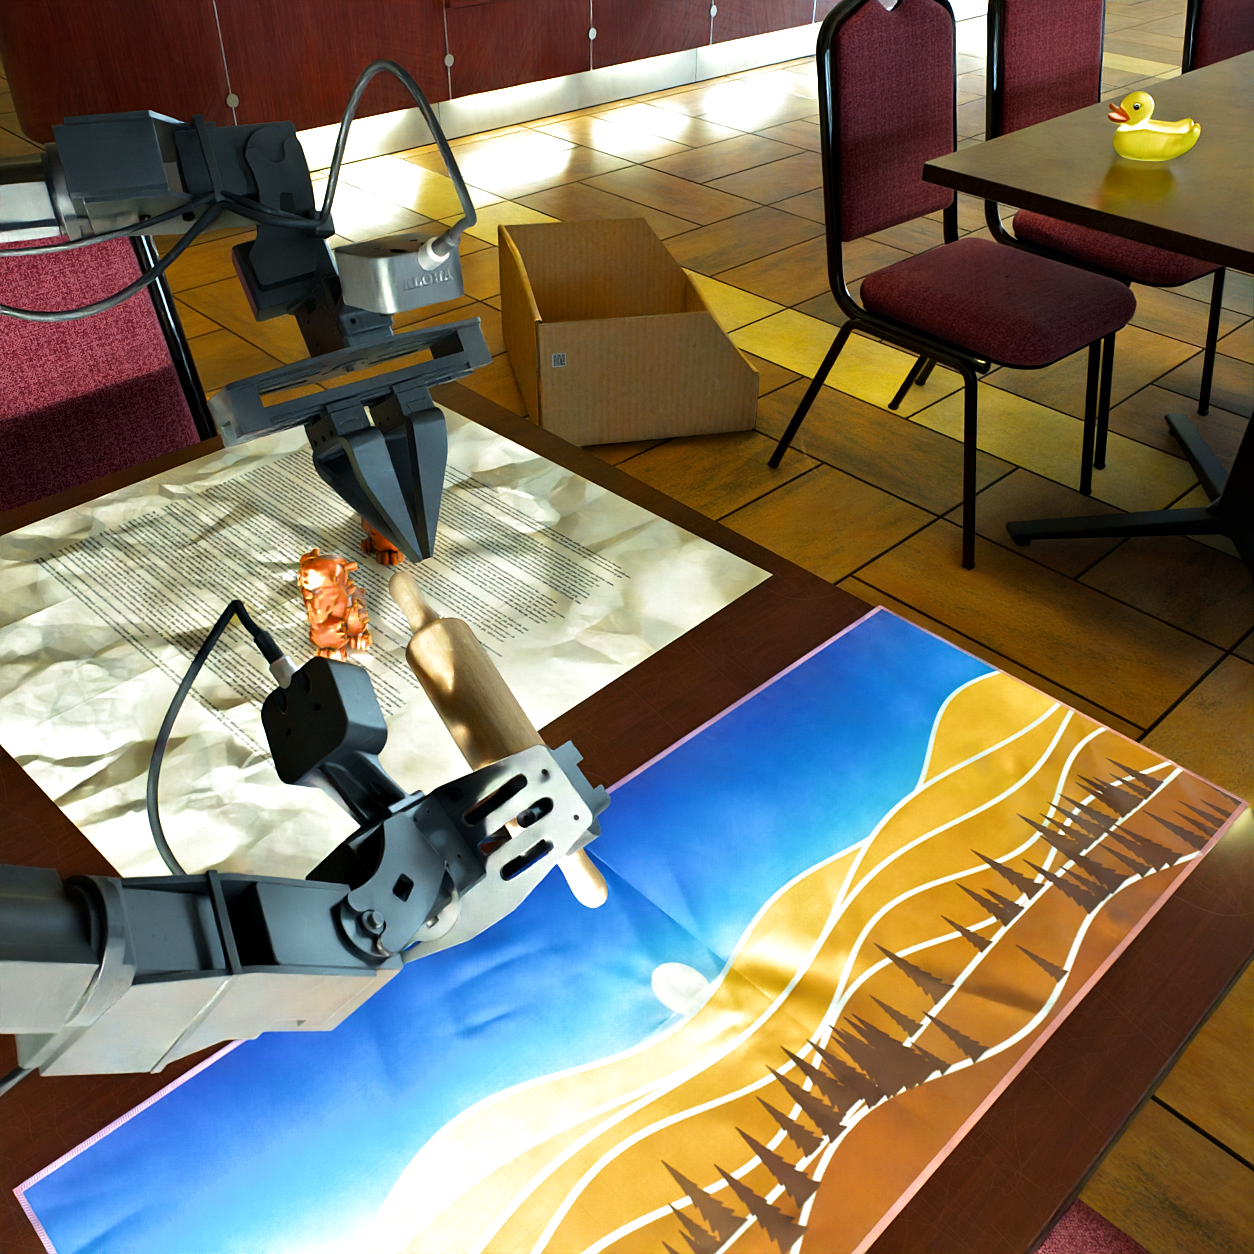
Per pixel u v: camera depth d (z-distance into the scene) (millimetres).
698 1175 568
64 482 1316
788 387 2908
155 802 514
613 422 2633
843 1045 625
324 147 4164
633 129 4678
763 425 2751
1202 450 2590
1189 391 2926
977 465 2620
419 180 4127
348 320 593
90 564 962
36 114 3767
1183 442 2633
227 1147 576
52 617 906
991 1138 586
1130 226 1672
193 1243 540
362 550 984
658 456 2629
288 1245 540
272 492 1054
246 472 1081
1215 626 2168
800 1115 594
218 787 767
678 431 2684
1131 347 3125
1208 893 711
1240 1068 1458
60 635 888
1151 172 1841
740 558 984
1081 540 2388
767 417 2782
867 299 2250
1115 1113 598
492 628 904
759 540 2369
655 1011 640
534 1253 539
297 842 731
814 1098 601
